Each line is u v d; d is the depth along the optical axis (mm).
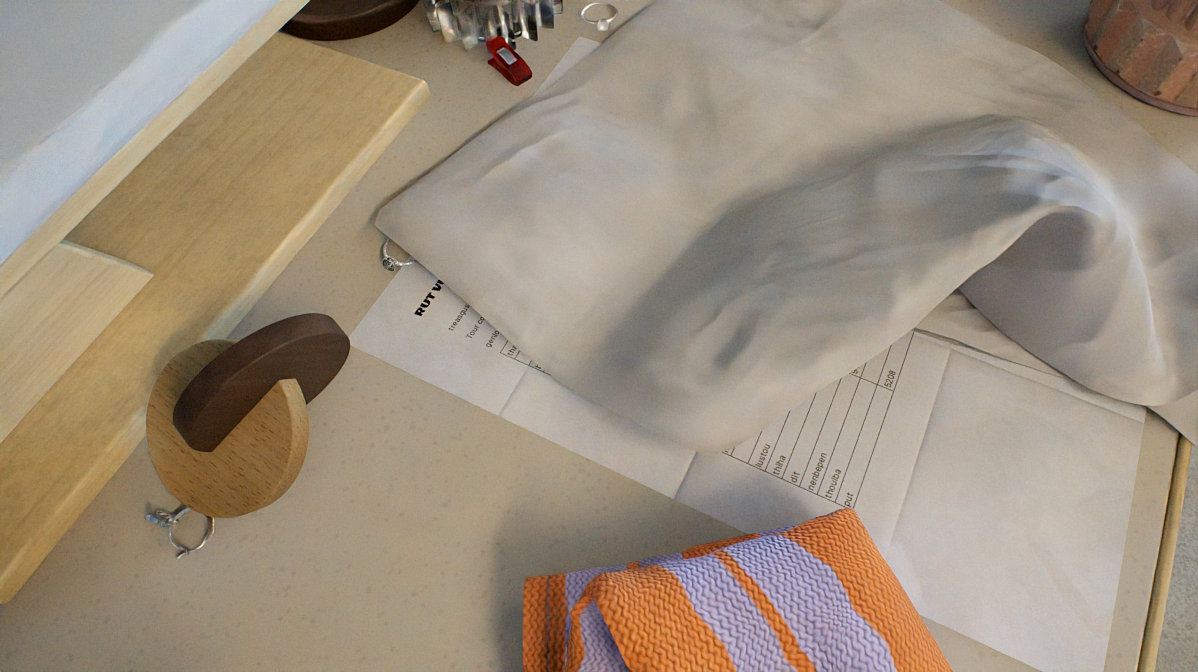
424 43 400
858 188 290
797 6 394
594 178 333
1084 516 259
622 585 214
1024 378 287
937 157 291
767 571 219
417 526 267
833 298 252
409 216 328
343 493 274
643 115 363
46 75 221
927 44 369
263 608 254
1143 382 269
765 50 374
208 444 255
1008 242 236
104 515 273
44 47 228
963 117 354
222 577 260
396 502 272
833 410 283
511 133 350
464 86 382
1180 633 1054
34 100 216
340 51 400
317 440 285
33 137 208
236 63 261
